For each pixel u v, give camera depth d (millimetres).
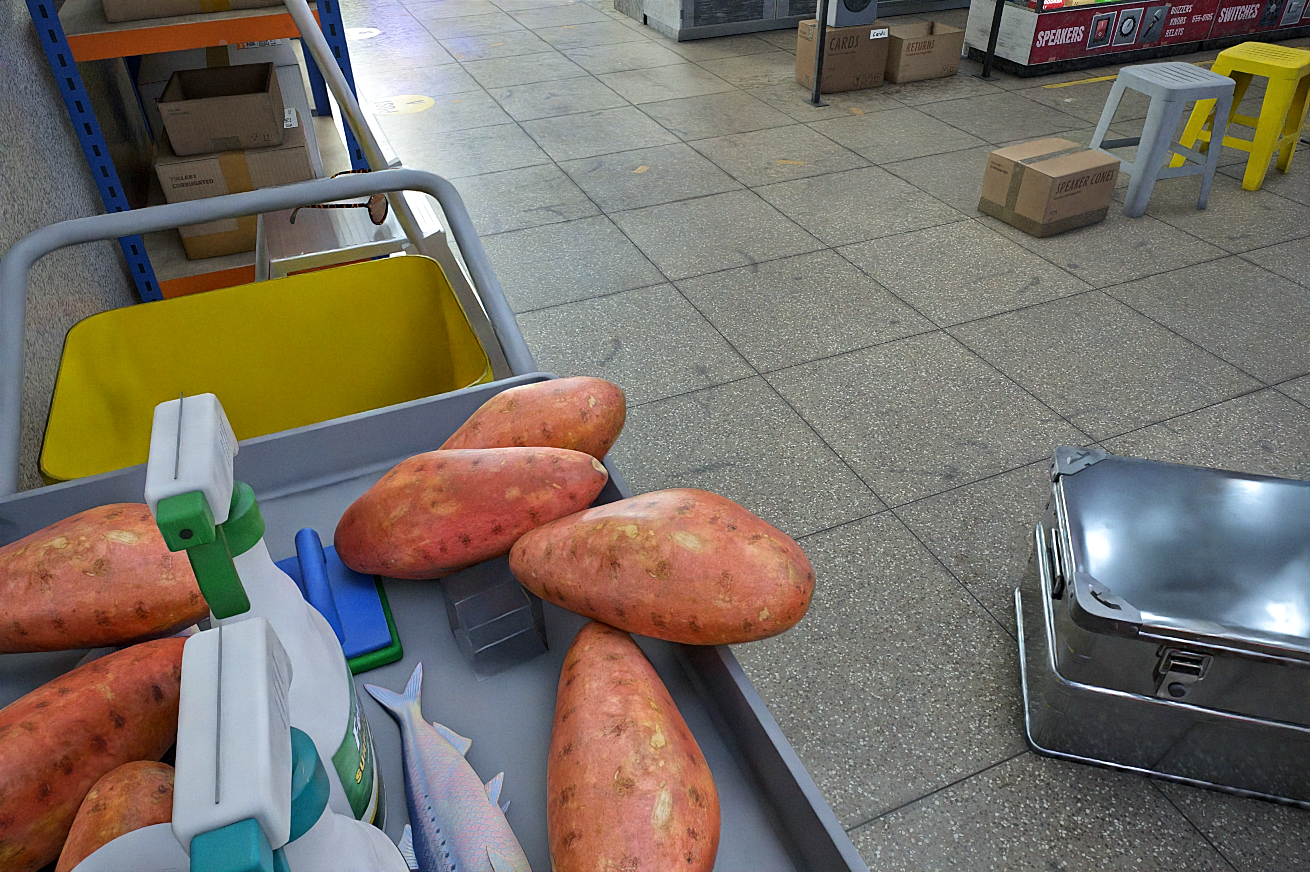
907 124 4078
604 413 637
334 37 1603
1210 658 1251
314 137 2073
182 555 541
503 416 639
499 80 4780
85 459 811
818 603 1754
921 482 2043
